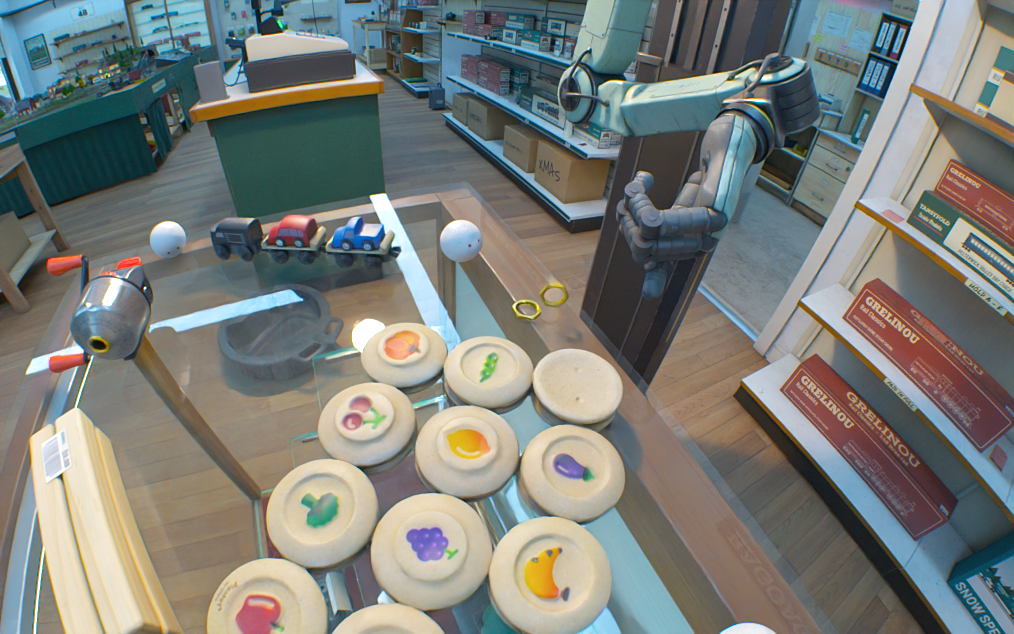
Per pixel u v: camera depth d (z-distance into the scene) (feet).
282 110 4.090
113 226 7.441
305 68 4.039
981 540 2.660
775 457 4.297
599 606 0.585
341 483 0.713
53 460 0.557
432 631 0.547
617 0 1.529
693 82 1.439
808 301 3.827
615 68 1.839
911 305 3.132
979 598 2.191
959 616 2.278
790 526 3.636
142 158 9.062
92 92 8.805
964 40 2.062
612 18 1.599
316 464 0.736
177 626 0.501
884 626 2.685
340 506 0.680
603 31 1.675
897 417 3.724
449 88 14.947
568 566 0.633
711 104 1.329
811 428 4.150
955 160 2.474
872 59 7.352
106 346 0.807
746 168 1.052
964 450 2.382
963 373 2.484
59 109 7.454
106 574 0.444
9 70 13.149
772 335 5.349
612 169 7.794
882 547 3.044
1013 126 1.659
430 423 0.842
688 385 5.101
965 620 2.228
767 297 6.759
